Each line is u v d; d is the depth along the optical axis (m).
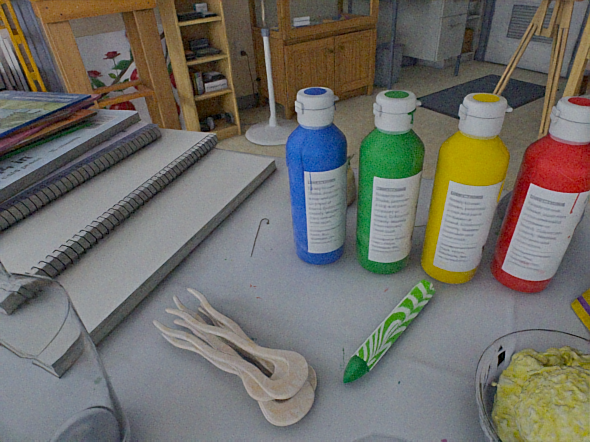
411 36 3.176
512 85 3.029
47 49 2.005
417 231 0.414
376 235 0.336
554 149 0.271
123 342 0.314
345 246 0.393
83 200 0.438
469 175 0.283
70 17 1.604
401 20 3.197
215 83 2.283
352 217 0.442
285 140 2.324
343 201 0.347
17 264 0.349
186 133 0.585
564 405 0.204
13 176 0.428
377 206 0.319
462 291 0.341
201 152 0.550
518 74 3.285
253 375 0.262
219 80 2.291
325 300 0.341
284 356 0.273
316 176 0.318
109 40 2.156
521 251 0.314
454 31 3.036
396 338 0.294
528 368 0.240
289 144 0.320
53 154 0.471
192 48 2.249
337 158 0.315
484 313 0.320
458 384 0.269
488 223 0.311
